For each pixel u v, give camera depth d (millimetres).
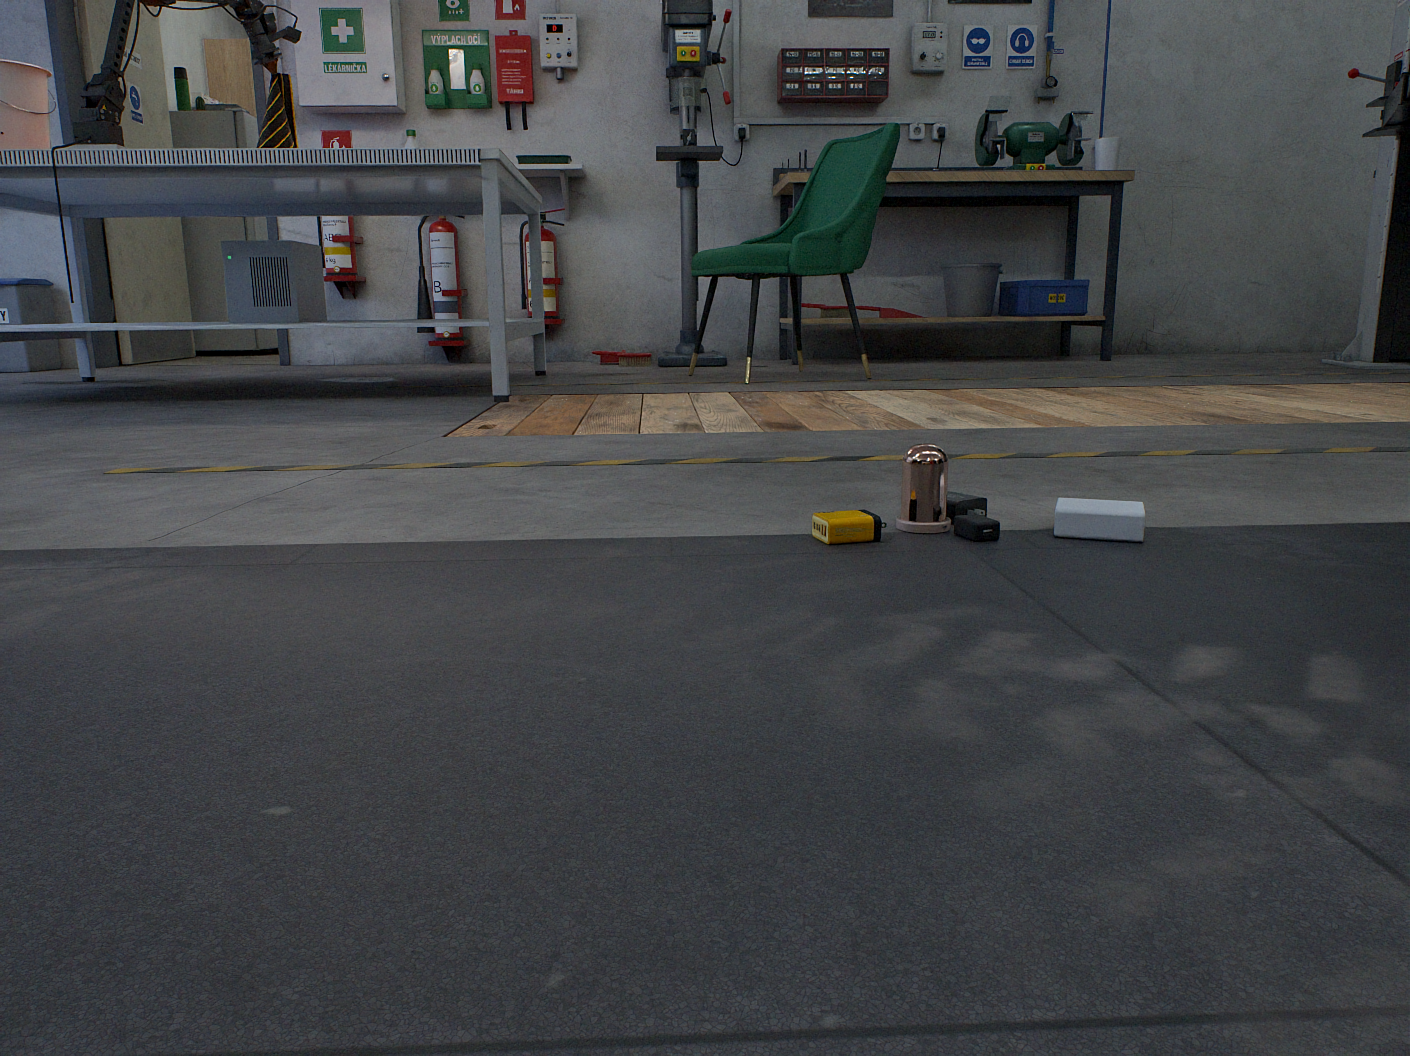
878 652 828
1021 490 1537
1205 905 476
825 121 5148
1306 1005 408
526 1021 404
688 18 4540
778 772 617
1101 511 1201
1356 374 3843
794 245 3671
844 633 877
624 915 474
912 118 5163
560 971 434
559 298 5292
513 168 3253
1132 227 5343
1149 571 1068
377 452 2024
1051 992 418
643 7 5024
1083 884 495
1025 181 4696
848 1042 390
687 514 1387
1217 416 2511
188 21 6892
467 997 418
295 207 4100
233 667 810
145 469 1829
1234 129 5264
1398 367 4085
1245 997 413
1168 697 727
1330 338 5509
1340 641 842
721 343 5375
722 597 989
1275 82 5225
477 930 463
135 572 1109
